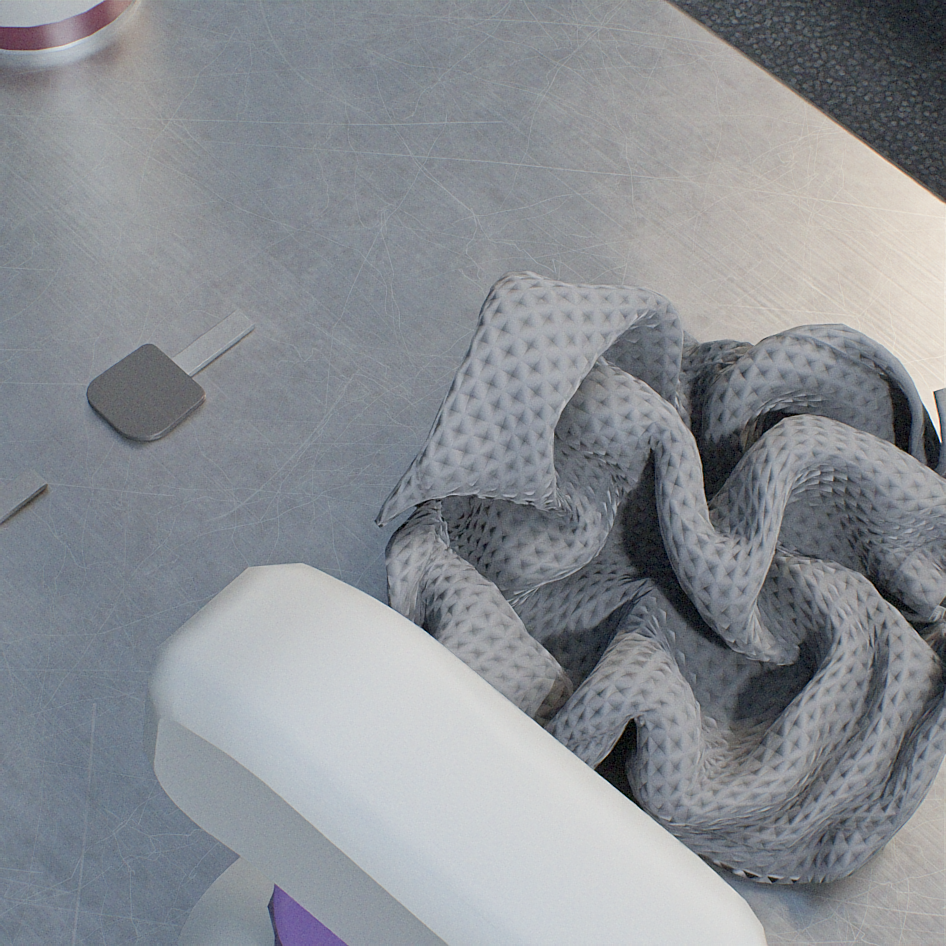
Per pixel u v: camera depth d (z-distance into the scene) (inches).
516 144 23.49
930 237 22.92
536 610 20.08
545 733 8.63
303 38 24.29
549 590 20.15
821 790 18.69
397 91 23.88
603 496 20.05
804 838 18.81
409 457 21.40
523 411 19.18
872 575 20.26
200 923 12.16
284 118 23.66
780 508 19.19
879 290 22.54
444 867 8.22
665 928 8.08
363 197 23.09
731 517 19.49
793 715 18.85
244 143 23.47
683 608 20.20
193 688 8.88
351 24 24.41
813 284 22.56
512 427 19.25
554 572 19.77
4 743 19.73
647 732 18.32
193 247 22.72
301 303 22.35
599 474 20.10
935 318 22.36
